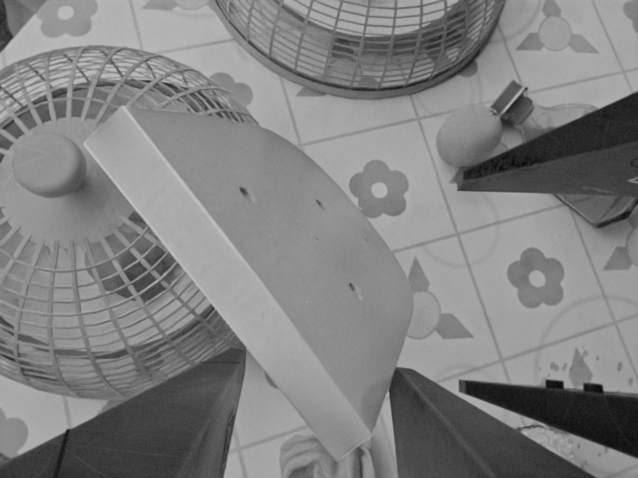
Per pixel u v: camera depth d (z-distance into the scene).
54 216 0.249
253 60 0.427
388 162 0.421
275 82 0.425
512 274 0.413
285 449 0.352
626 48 0.480
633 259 0.430
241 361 0.123
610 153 0.155
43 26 0.411
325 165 0.413
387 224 0.409
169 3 0.428
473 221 0.420
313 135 0.418
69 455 0.060
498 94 0.449
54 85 0.400
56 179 0.224
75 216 0.250
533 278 0.414
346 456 0.342
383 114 0.430
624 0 0.493
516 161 0.174
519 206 0.428
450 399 0.109
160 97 0.346
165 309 0.341
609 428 0.134
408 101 0.436
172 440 0.068
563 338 0.405
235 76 0.421
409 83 0.424
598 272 0.424
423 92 0.441
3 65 0.400
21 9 0.882
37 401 0.347
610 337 0.411
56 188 0.225
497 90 0.450
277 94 0.423
